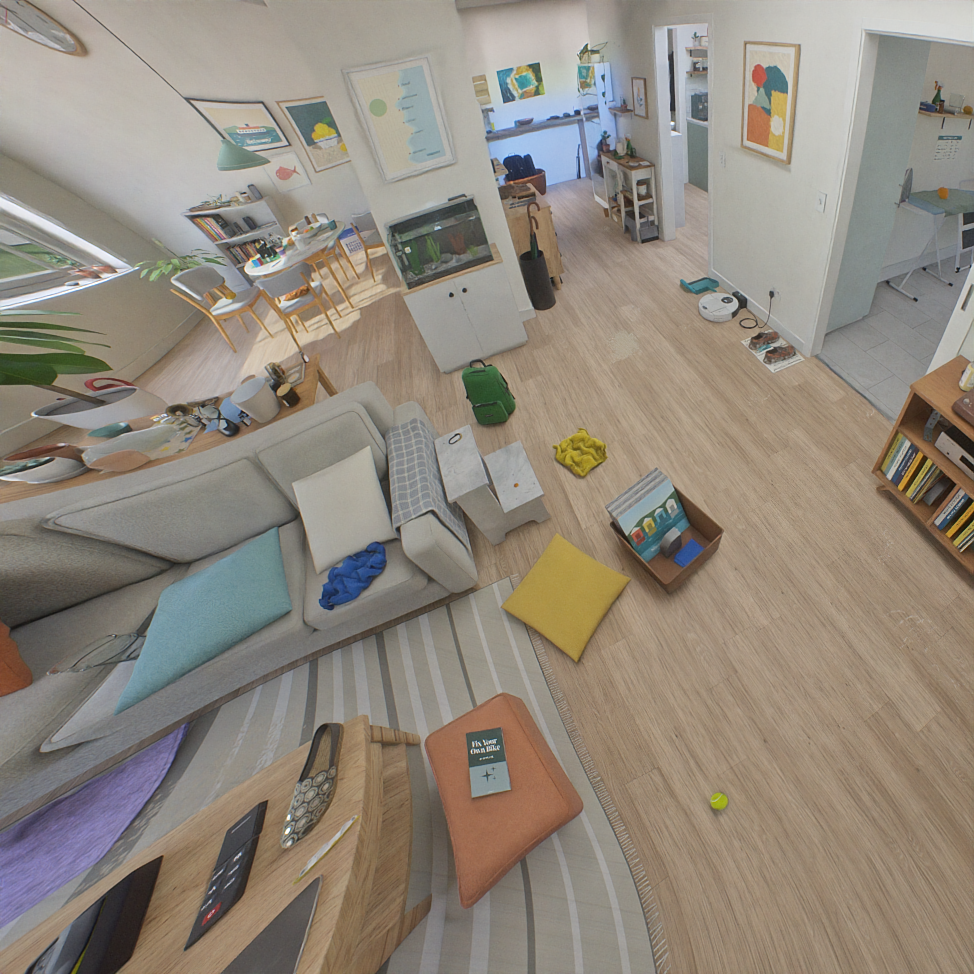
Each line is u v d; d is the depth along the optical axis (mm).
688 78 4812
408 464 1656
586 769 1346
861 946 991
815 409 2676
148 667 1110
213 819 950
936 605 1772
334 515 1456
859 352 3073
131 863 933
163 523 1293
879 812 1195
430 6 1770
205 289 3080
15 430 2513
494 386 2469
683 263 4052
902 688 1526
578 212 5114
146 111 3309
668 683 1599
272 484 1478
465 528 1897
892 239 3515
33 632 1286
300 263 2893
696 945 992
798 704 1522
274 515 1506
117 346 3085
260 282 2739
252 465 1402
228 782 1256
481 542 2048
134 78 3217
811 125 2137
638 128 3931
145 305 3410
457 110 2215
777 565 1965
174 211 3672
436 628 1712
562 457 2381
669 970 969
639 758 1385
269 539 1388
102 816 1244
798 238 2639
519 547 2035
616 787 1302
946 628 1689
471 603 1812
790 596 1855
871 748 1368
